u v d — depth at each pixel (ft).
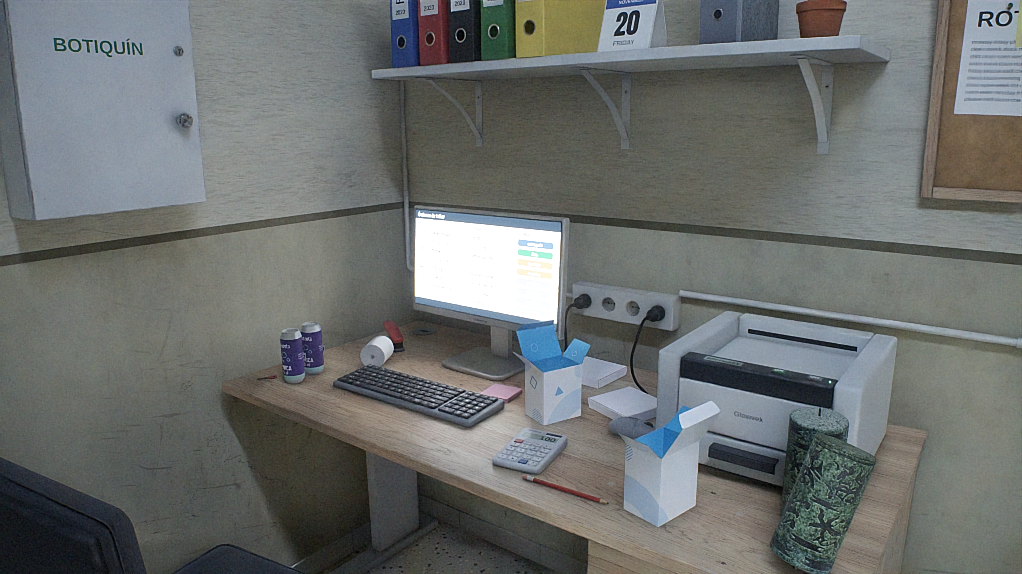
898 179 4.597
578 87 5.952
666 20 5.371
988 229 4.328
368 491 7.135
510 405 5.287
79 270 4.938
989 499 4.590
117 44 4.495
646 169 5.710
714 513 3.778
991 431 4.516
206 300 5.774
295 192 6.344
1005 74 4.082
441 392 5.353
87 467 5.142
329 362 6.277
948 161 4.359
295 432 6.679
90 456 5.152
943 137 4.351
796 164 4.985
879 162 4.649
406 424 4.964
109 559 2.834
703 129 5.357
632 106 5.682
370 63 6.841
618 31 4.833
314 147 6.446
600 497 3.964
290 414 5.231
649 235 5.804
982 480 4.598
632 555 3.540
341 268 6.885
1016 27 4.002
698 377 4.145
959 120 4.279
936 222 4.504
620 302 5.916
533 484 4.119
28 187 4.242
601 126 5.888
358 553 7.420
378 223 7.198
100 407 5.173
